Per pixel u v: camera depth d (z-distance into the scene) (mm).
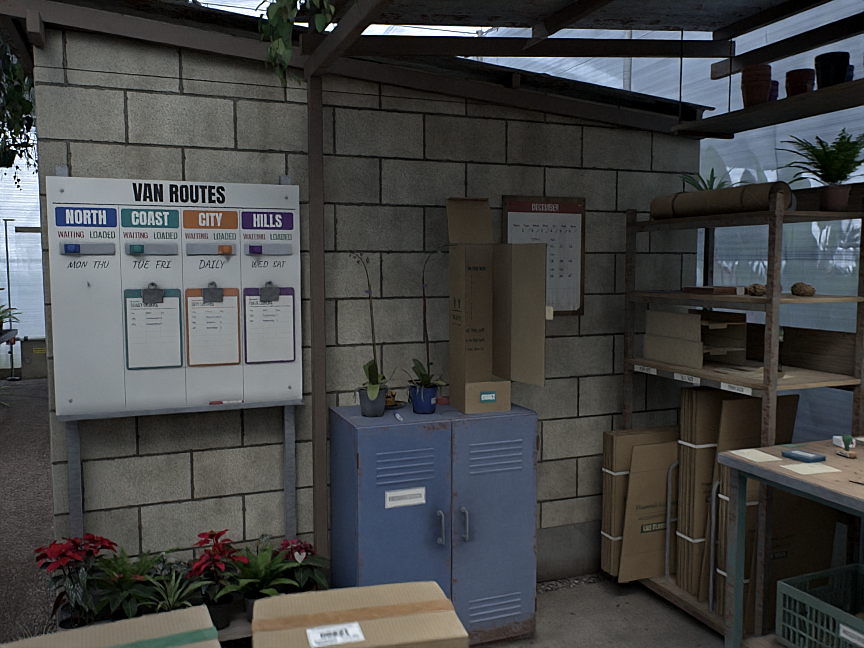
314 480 3020
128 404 2831
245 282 2954
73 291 2734
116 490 2930
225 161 2984
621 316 3726
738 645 2622
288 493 3098
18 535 4330
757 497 2983
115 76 2817
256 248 2921
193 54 2911
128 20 2774
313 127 2897
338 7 2555
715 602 3212
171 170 2914
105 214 2753
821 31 3110
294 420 3165
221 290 2902
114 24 2758
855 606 2756
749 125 3280
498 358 3181
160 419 2969
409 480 2854
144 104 2861
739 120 3163
